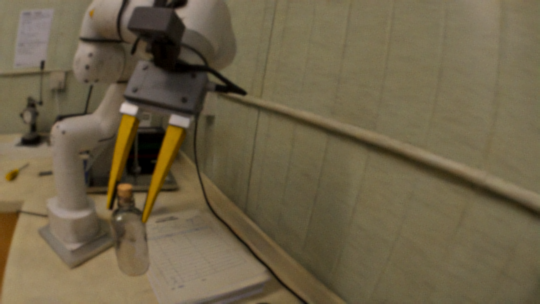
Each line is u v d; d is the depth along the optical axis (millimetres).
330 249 524
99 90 1240
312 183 561
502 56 256
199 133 1038
